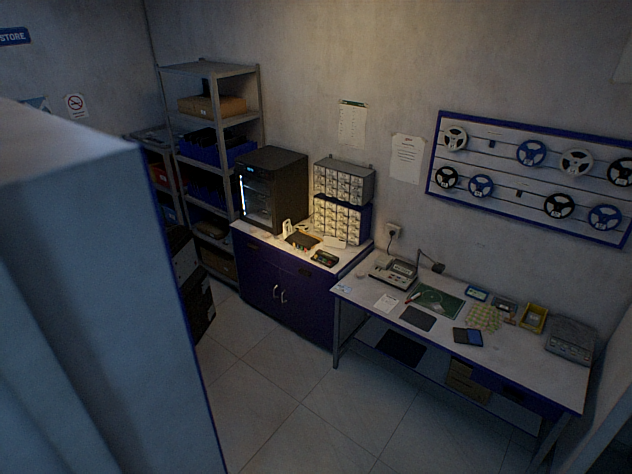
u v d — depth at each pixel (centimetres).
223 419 243.2
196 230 349.8
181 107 284.9
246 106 284.7
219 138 261.7
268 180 255.4
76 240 72.8
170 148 313.9
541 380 176.3
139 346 93.8
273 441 230.7
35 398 72.2
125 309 86.9
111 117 329.7
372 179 244.7
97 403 89.1
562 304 205.1
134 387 96.8
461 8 175.2
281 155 273.9
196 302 287.4
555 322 200.9
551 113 170.8
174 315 99.9
